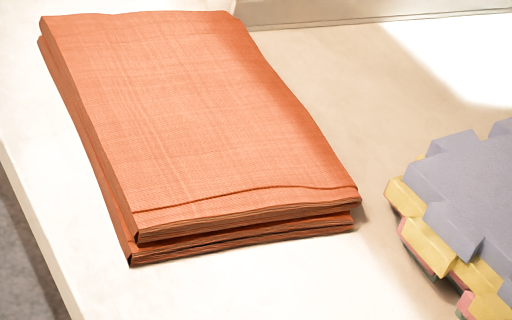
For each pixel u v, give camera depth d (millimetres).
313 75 652
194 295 454
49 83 571
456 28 767
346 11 715
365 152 589
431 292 496
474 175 500
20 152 511
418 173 490
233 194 480
